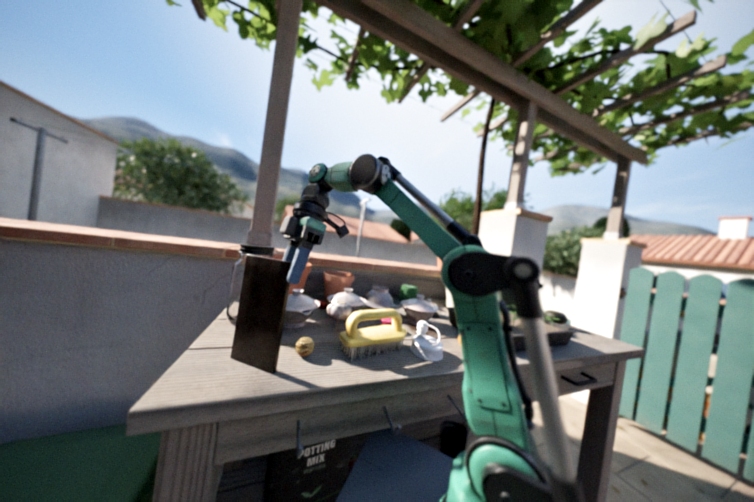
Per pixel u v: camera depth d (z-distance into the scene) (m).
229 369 0.312
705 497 1.072
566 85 1.257
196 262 0.675
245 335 0.332
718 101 1.232
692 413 1.288
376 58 1.165
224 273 0.704
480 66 1.094
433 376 0.370
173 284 0.657
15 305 0.543
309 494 0.590
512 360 0.209
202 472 0.277
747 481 1.198
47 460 0.429
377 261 1.018
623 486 1.070
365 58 1.206
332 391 0.305
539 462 0.196
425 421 0.992
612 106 1.359
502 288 0.192
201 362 0.318
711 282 1.283
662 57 1.137
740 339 1.190
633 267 1.677
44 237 0.541
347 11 0.926
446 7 0.982
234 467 0.688
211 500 0.308
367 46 1.138
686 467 1.235
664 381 1.384
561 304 3.591
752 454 1.129
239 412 0.263
